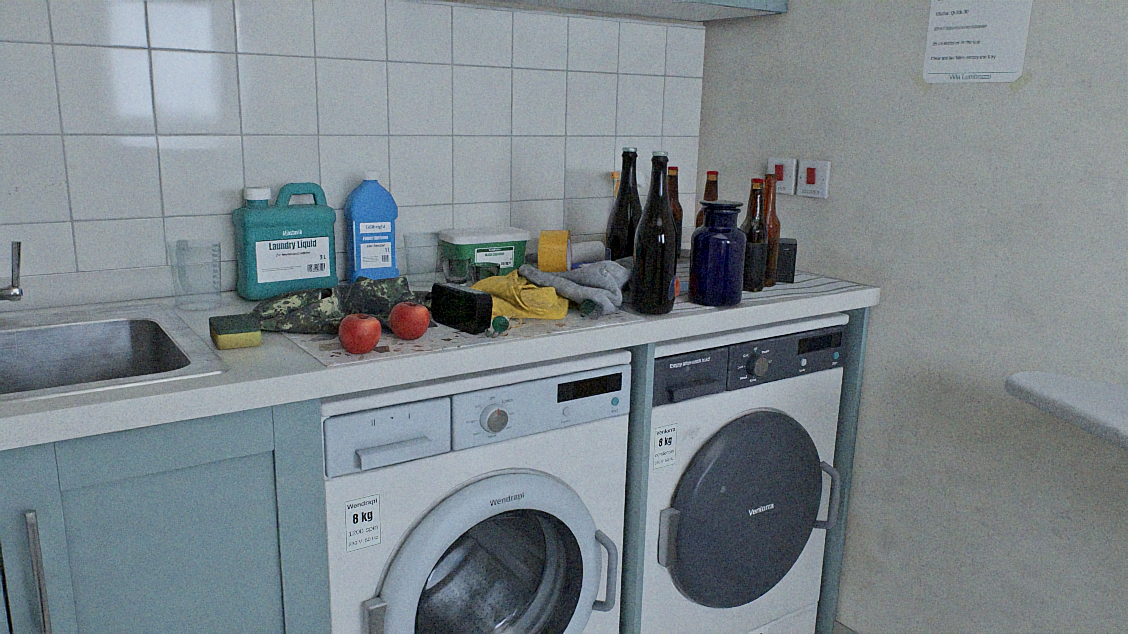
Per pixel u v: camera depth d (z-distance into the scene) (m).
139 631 1.198
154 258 1.656
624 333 1.543
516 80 2.012
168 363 1.418
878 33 1.870
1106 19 1.499
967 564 1.840
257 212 1.618
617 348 1.652
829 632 2.154
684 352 1.714
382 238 1.778
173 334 1.398
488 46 1.954
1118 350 1.544
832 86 1.984
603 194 2.221
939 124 1.778
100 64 1.539
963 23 1.708
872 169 1.922
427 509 1.463
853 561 2.091
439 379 1.440
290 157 1.760
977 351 1.766
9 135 1.487
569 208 2.171
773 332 1.847
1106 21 1.499
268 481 1.258
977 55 1.693
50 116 1.513
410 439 1.401
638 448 1.668
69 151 1.540
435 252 1.970
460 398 1.439
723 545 1.827
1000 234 1.699
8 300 1.522
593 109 2.149
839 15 1.947
